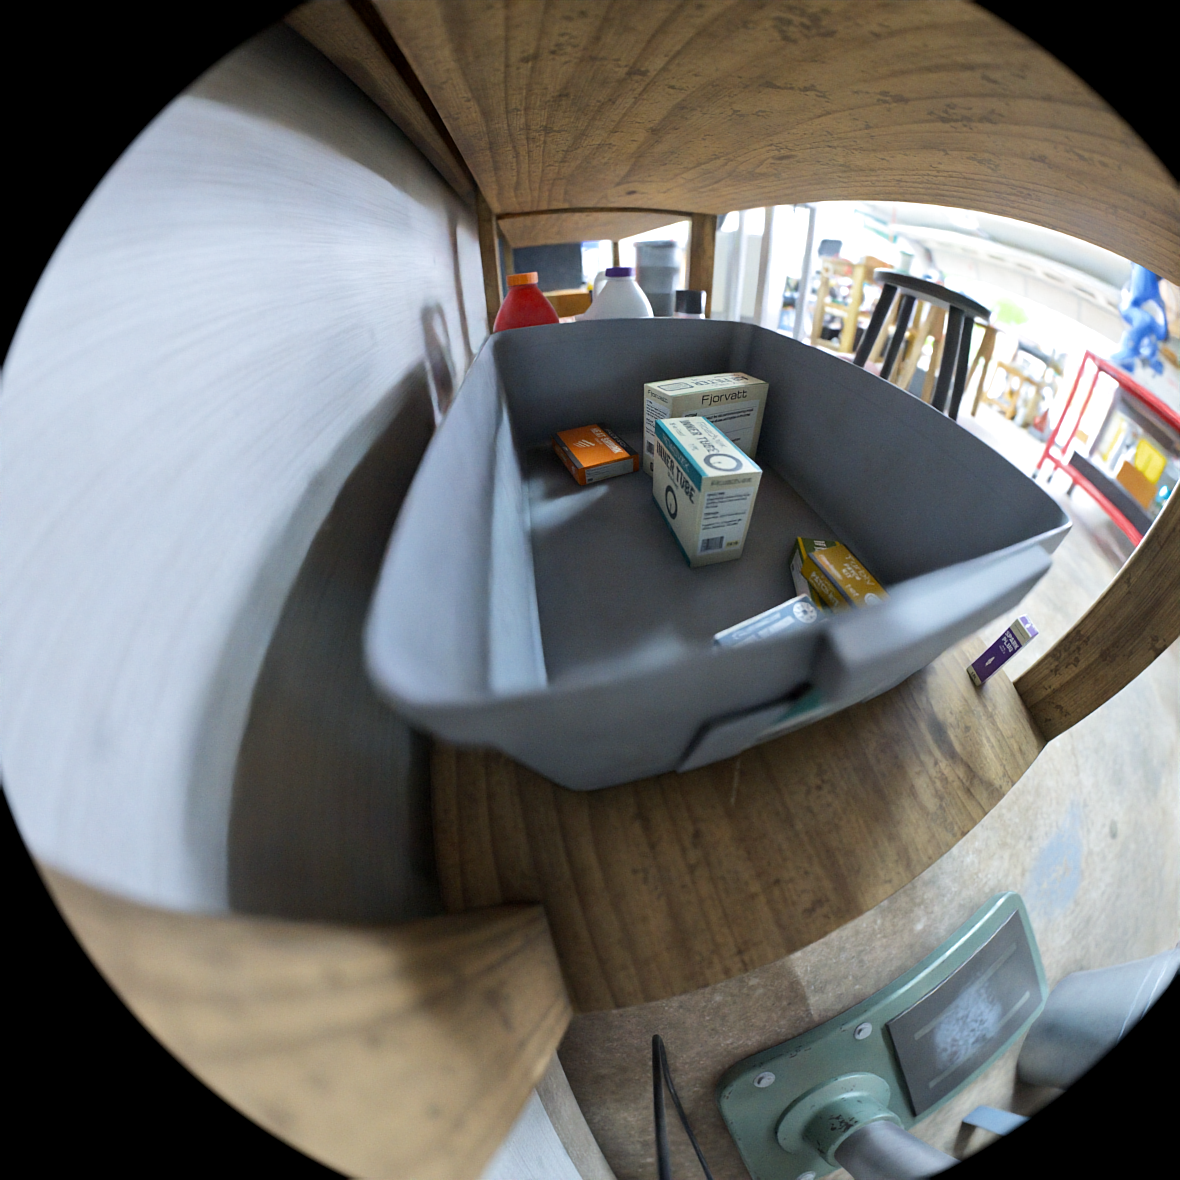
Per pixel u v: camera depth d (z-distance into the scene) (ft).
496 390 1.334
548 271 5.000
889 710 0.880
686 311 2.065
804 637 0.308
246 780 0.276
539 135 0.602
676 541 1.330
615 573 1.233
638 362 1.748
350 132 0.306
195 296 0.165
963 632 0.346
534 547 1.321
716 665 0.295
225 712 0.281
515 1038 0.199
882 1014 0.534
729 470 1.019
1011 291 10.791
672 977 0.462
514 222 2.115
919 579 1.042
